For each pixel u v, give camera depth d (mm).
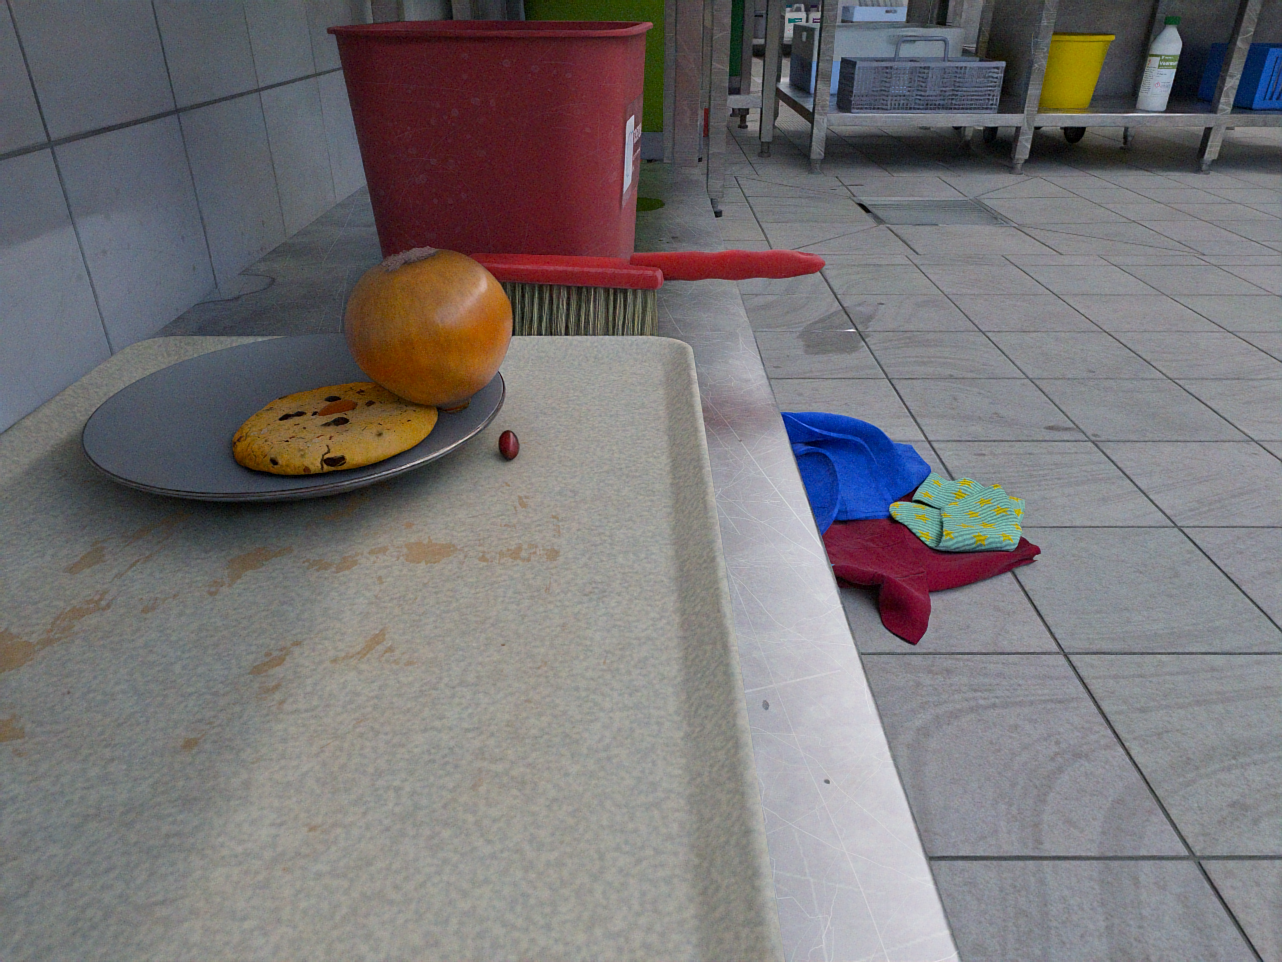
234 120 933
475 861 255
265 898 244
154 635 343
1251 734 664
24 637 342
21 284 611
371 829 264
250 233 971
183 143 833
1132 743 656
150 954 230
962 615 790
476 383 457
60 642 340
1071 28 2964
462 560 389
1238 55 2531
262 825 266
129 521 417
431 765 286
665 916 240
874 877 285
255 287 847
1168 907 539
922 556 843
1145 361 1340
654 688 318
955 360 1335
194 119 848
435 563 387
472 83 703
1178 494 981
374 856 256
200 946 232
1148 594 818
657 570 383
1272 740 659
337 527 413
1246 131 3527
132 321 745
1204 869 563
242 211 951
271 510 426
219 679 322
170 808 271
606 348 599
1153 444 1089
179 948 231
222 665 328
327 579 376
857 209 2276
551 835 263
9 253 600
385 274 435
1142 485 998
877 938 267
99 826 265
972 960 509
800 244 1947
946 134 3436
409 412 462
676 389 542
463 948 232
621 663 330
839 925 270
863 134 3430
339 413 464
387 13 1325
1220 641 759
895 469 962
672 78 1954
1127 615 790
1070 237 2014
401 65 701
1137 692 704
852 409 1178
